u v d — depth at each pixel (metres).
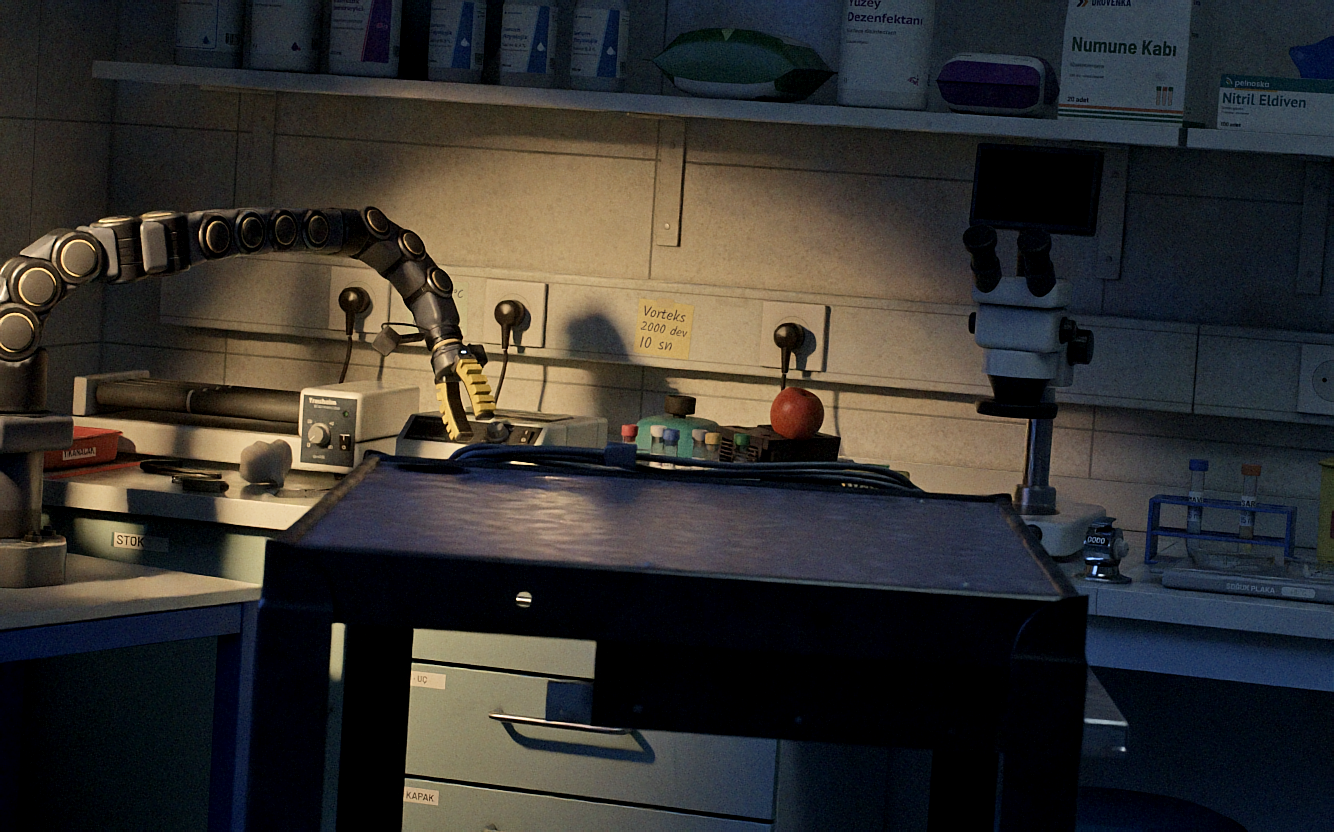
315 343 4.613
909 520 2.789
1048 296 3.905
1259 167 4.215
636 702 2.387
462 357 4.071
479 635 3.921
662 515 2.704
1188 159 4.241
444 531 2.504
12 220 4.441
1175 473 4.268
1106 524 3.727
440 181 4.544
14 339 3.715
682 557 2.445
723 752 3.839
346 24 4.286
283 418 4.294
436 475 2.890
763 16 4.396
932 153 4.339
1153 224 4.258
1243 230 4.225
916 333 4.308
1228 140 3.947
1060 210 3.957
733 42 4.142
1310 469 4.217
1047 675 2.326
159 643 4.045
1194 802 4.225
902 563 2.497
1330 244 4.194
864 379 4.332
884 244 4.365
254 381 4.643
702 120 4.429
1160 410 4.222
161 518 4.040
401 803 3.020
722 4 4.412
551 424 4.192
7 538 3.733
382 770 3.018
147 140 4.671
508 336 4.437
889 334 4.319
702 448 4.158
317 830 2.344
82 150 4.609
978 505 2.944
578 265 4.492
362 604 2.335
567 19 4.477
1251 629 3.631
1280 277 4.214
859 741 2.387
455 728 3.936
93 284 4.674
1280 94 3.941
